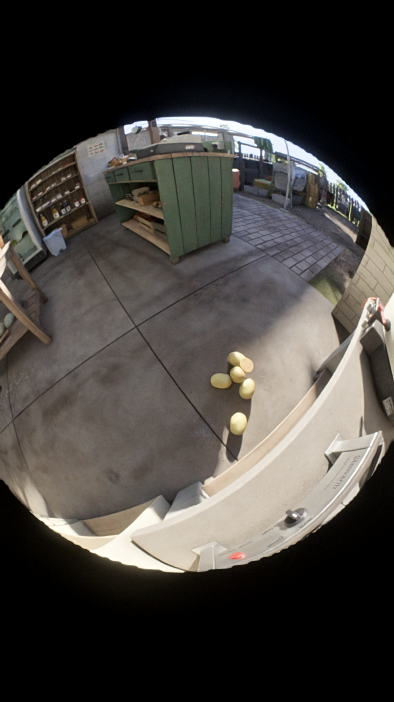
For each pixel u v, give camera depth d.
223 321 1.040
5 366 1.048
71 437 0.768
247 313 1.055
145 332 1.052
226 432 0.748
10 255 0.738
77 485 0.623
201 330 1.023
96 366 0.971
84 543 0.153
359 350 0.332
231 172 0.850
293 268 1.254
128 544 0.167
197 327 1.035
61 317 1.212
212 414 0.796
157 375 0.916
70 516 0.483
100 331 1.092
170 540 0.183
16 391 0.920
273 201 2.319
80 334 1.101
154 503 0.448
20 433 0.755
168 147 0.532
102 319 1.141
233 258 1.338
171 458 0.709
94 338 1.071
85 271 1.484
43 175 0.847
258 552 0.078
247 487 0.238
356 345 0.341
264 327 0.997
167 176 0.717
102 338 1.064
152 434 0.771
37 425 0.795
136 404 0.849
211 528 0.197
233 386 0.852
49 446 0.732
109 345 1.033
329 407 0.284
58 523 0.257
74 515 0.497
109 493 0.615
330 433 0.256
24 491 0.479
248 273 1.235
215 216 1.152
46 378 0.958
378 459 0.069
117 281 1.323
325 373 0.719
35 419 0.815
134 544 0.179
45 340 1.051
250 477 0.249
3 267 0.619
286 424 0.640
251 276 1.216
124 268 1.402
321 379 0.708
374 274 0.505
